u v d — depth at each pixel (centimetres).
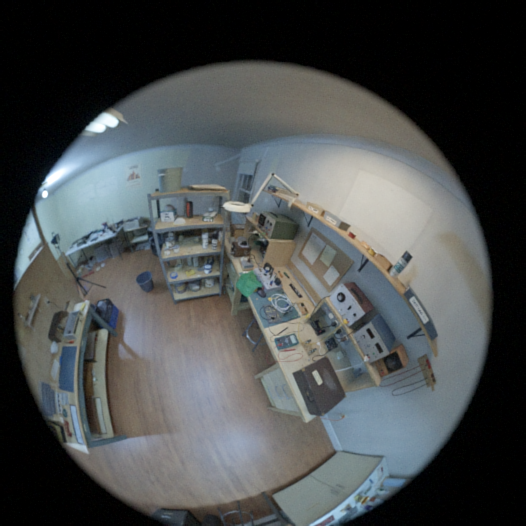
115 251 217.9
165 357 142.2
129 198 174.1
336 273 99.9
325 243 103.3
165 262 247.5
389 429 42.4
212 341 172.6
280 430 114.1
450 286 19.8
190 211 116.2
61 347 38.4
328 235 99.1
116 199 154.6
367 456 45.9
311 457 87.9
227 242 167.8
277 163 122.2
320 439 105.8
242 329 194.0
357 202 65.0
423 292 38.5
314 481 49.2
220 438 98.2
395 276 47.1
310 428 117.1
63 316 52.3
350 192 66.2
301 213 119.5
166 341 155.4
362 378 72.2
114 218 184.2
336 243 94.2
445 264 21.2
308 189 100.5
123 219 201.8
